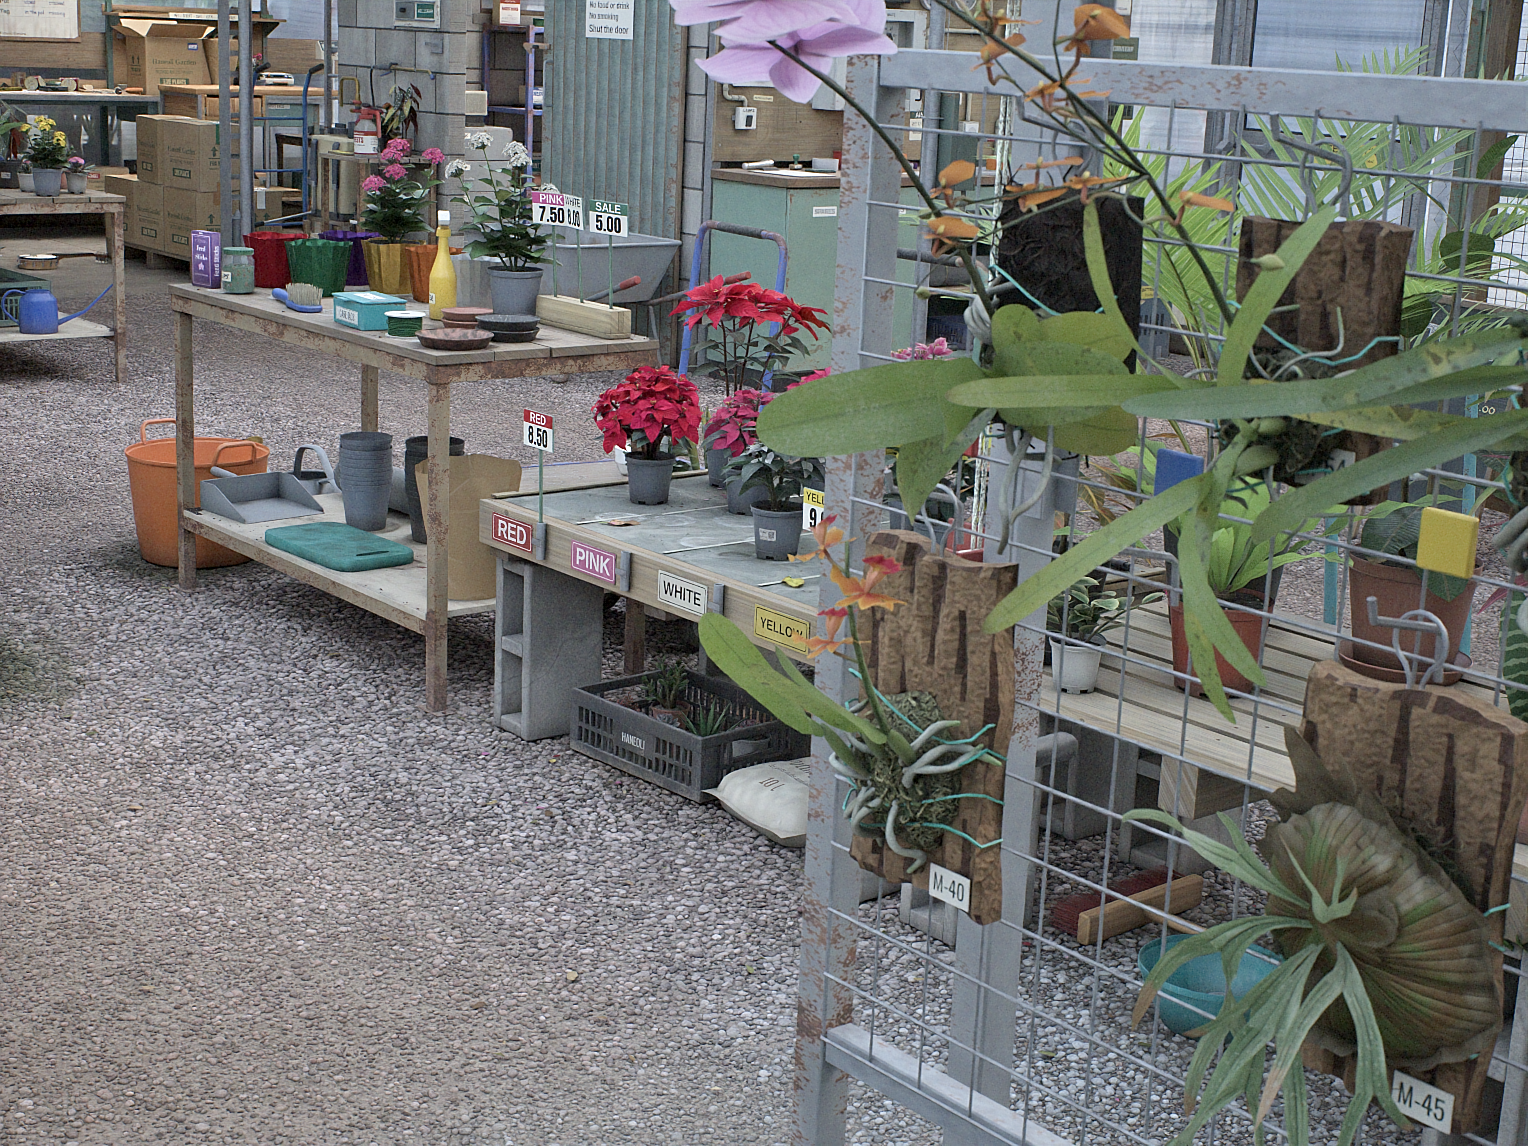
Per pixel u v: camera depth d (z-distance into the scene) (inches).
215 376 362.52
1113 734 53.36
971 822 56.32
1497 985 45.56
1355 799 45.20
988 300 50.60
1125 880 157.63
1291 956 47.12
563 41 403.22
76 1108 122.43
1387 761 46.16
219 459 249.52
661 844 165.82
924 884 58.05
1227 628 41.16
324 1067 128.41
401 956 143.83
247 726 188.59
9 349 380.76
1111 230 50.33
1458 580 139.38
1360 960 45.10
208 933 146.09
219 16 409.28
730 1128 123.67
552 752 185.46
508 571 187.43
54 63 570.46
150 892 152.37
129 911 149.27
